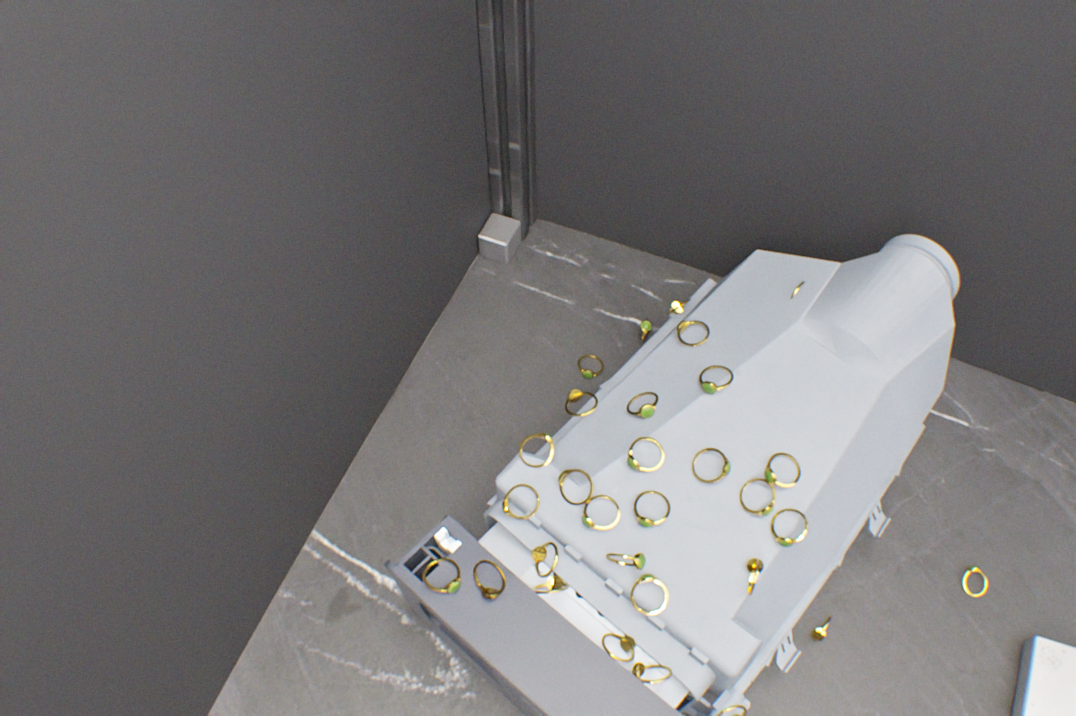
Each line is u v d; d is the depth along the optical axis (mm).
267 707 450
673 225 619
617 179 605
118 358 288
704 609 392
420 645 476
